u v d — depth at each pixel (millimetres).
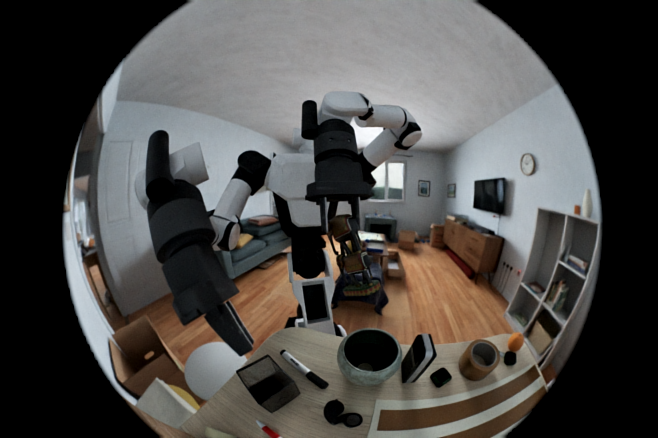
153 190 82
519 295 671
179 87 585
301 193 482
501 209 1267
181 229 104
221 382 279
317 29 475
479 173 1855
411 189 3996
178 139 1129
